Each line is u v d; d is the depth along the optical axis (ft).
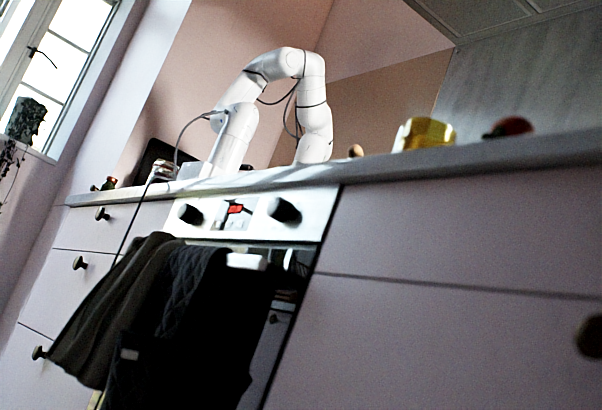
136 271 4.258
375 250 3.031
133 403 3.531
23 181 9.089
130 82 8.862
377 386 2.657
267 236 3.798
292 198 3.766
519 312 2.292
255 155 8.704
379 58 7.833
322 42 9.162
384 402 2.592
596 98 5.110
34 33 10.036
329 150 6.319
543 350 2.158
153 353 3.584
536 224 2.397
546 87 5.566
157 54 8.426
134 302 4.093
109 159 8.049
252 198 4.131
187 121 8.210
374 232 3.092
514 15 6.036
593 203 2.250
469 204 2.699
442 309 2.569
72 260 6.493
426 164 2.897
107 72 9.734
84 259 6.218
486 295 2.434
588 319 1.967
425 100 6.765
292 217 3.678
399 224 2.980
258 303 3.568
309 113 6.116
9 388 6.298
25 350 6.419
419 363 2.541
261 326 3.452
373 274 2.970
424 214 2.882
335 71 8.521
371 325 2.837
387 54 7.734
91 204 6.768
